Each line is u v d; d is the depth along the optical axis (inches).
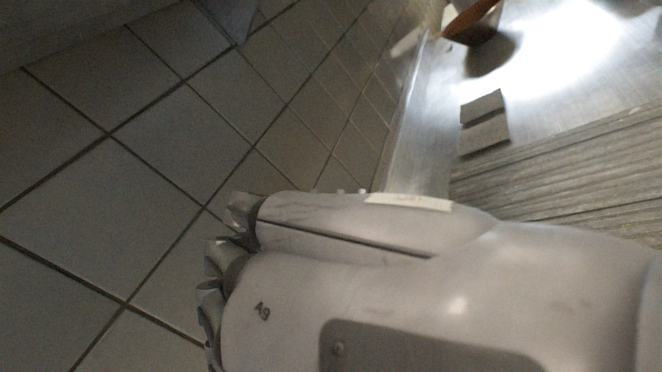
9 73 8.69
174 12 13.45
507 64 26.15
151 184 10.56
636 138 13.76
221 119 13.53
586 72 18.98
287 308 2.65
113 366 8.39
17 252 7.73
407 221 2.48
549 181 15.21
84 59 10.23
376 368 2.10
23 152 8.39
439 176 21.54
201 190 11.82
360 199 2.88
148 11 12.03
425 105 31.46
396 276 2.33
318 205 2.97
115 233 9.36
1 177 7.93
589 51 20.18
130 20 11.50
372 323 2.23
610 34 19.97
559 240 2.02
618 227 11.74
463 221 2.35
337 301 2.44
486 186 17.81
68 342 7.90
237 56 15.42
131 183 10.11
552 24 25.81
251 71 15.82
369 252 2.52
